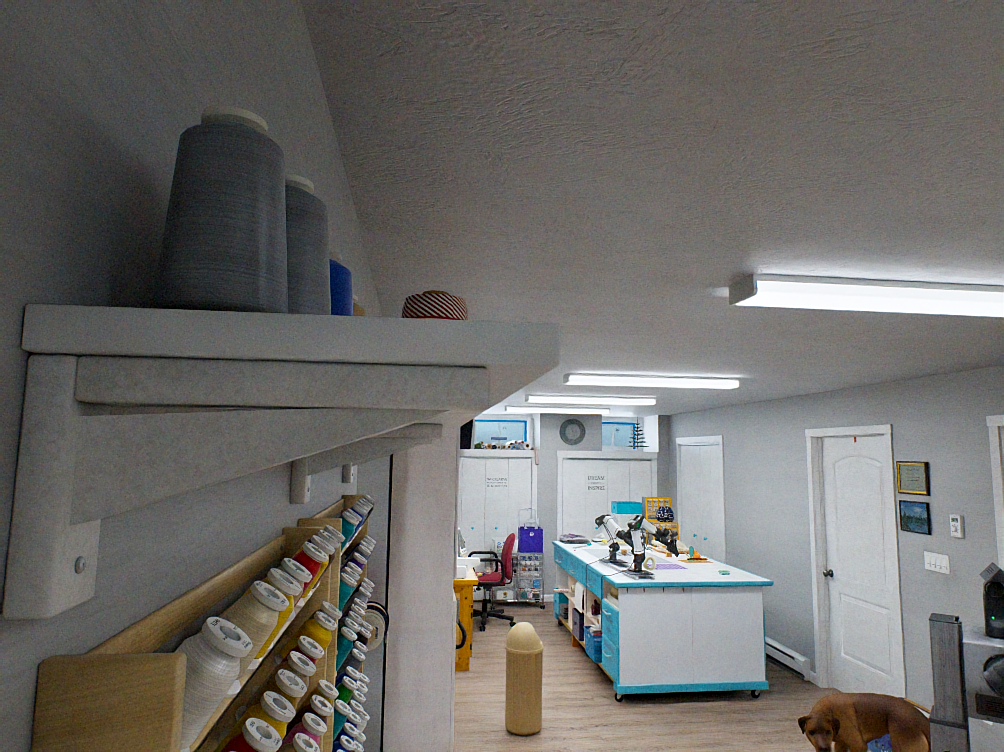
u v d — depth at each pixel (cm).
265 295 32.6
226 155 32.5
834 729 356.1
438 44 91.8
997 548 388.9
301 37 84.5
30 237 27.7
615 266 198.6
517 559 838.0
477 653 634.4
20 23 26.6
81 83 31.4
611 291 229.0
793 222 159.4
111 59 34.3
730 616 526.4
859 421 516.5
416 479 392.7
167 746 29.4
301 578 53.2
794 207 149.8
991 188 137.9
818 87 101.2
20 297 27.2
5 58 25.8
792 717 488.7
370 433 29.8
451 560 389.7
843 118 110.3
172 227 32.1
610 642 530.1
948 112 108.0
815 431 570.3
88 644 33.7
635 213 154.9
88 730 29.1
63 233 30.3
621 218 158.3
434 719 378.0
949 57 93.2
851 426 525.9
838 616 547.5
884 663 492.8
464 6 84.0
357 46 92.6
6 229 26.1
